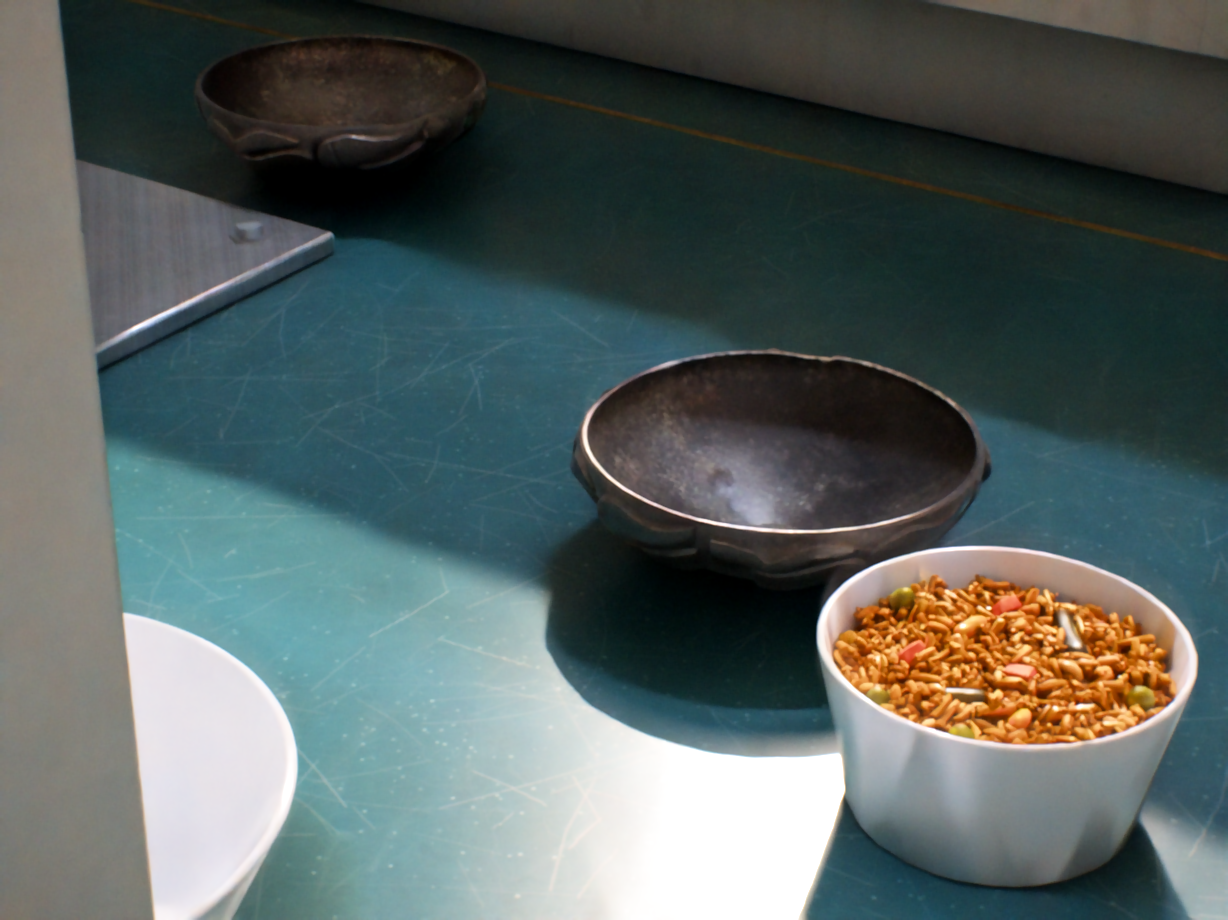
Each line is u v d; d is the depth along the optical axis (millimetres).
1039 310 1120
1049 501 954
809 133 1332
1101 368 1065
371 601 881
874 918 720
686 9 1399
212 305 1104
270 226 1172
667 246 1185
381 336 1087
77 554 428
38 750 433
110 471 969
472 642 856
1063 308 1122
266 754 707
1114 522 939
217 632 861
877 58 1339
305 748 796
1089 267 1166
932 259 1174
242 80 1290
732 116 1356
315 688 829
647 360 1067
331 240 1166
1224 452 993
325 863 741
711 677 837
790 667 844
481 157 1294
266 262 1133
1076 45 1267
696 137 1325
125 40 1469
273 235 1162
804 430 953
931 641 757
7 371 400
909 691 733
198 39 1472
